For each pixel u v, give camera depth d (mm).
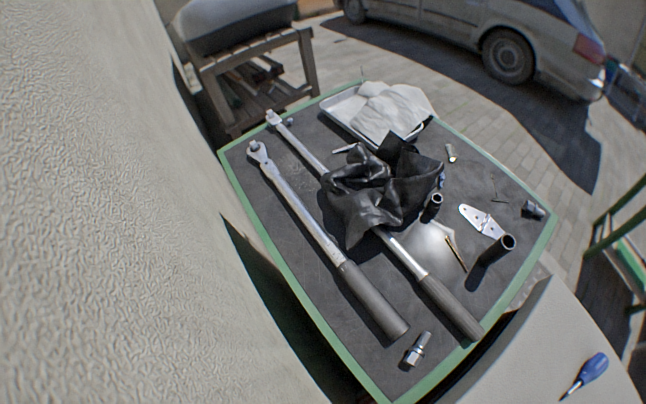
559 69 1279
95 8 184
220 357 178
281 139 501
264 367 245
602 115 1637
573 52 1051
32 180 61
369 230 359
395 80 2037
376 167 388
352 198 313
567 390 124
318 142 481
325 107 533
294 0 1070
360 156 363
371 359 255
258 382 202
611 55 2033
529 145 1433
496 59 1878
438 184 391
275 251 358
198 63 1107
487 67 2001
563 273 885
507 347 187
